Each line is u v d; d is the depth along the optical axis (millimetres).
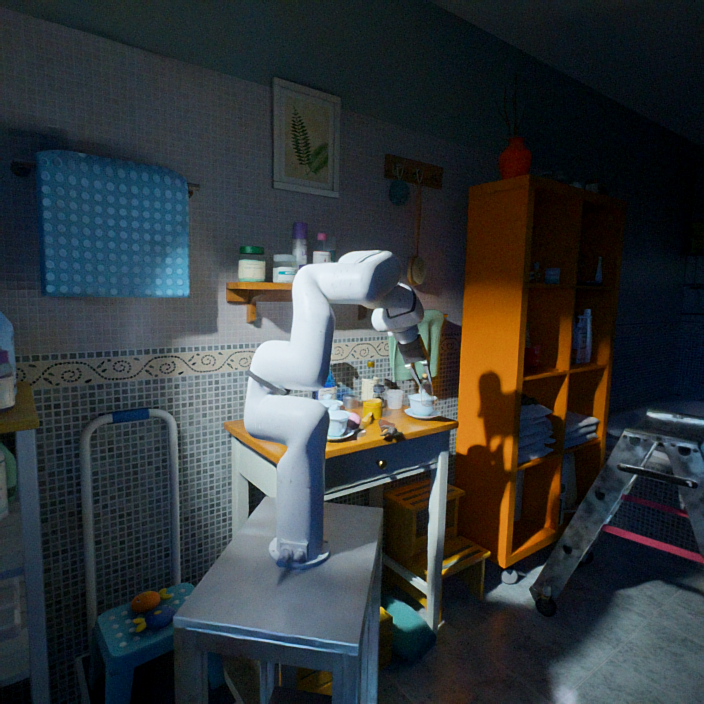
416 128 1861
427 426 1471
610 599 1889
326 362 900
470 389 2001
